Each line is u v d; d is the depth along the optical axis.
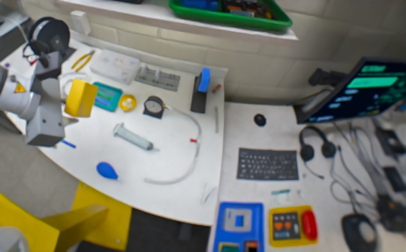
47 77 0.154
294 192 0.155
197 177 0.249
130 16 0.257
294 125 0.378
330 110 0.209
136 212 0.428
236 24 0.216
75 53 0.698
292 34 0.187
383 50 0.218
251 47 0.475
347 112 0.187
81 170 0.253
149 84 0.556
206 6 0.242
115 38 0.678
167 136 0.372
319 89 0.435
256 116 0.471
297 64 0.432
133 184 0.237
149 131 0.388
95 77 0.578
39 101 0.158
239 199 0.204
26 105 0.142
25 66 0.677
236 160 0.331
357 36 0.277
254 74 0.523
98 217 0.306
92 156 0.298
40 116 0.142
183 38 0.552
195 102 0.465
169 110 0.456
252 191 0.215
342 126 0.259
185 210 0.169
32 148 0.690
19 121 0.335
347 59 0.324
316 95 0.360
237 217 0.153
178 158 0.306
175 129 0.392
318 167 0.184
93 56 0.690
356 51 0.294
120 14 0.263
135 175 0.261
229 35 0.212
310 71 0.420
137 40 0.635
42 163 0.611
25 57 0.739
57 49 0.606
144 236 0.287
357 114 0.172
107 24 0.652
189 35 0.538
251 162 0.304
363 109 0.157
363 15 0.244
